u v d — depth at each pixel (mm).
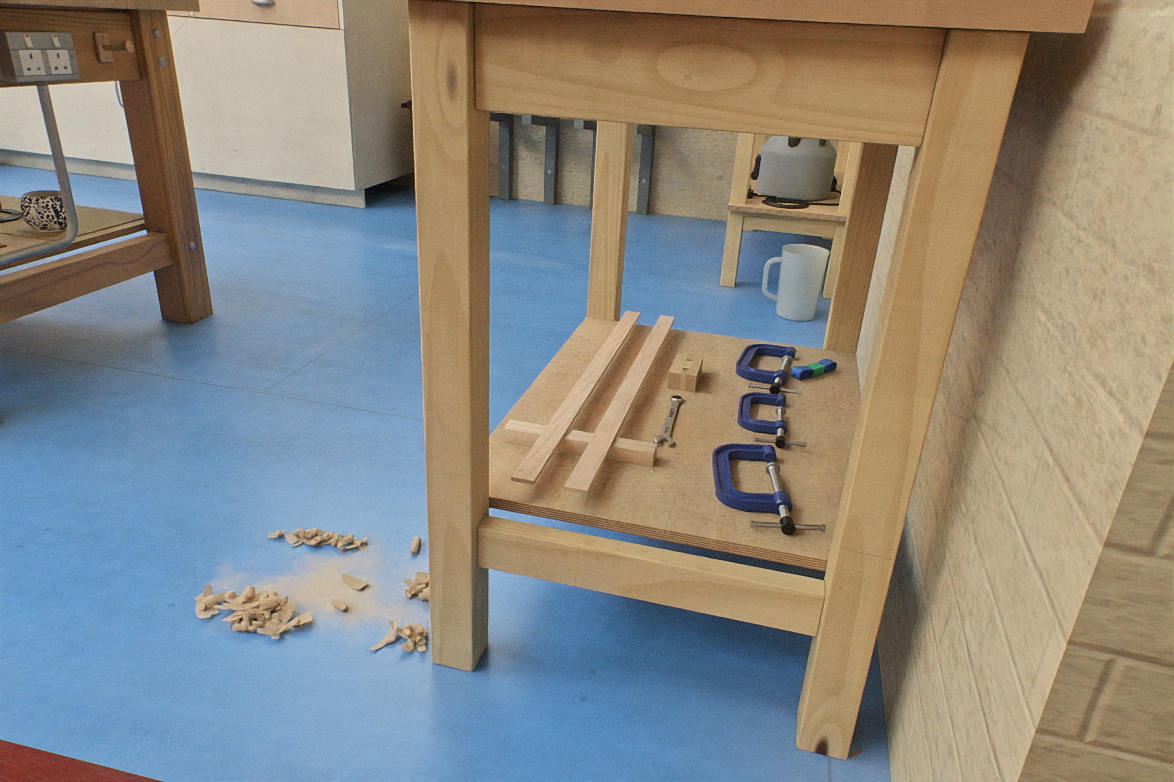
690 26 736
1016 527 665
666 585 980
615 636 1173
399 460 1593
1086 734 558
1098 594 517
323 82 3293
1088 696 546
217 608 1183
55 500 1410
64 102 3617
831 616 923
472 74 796
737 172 2621
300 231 3122
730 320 2459
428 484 989
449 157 823
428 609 1204
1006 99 686
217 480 1493
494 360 2076
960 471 868
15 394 1761
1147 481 483
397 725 1009
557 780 949
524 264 2887
